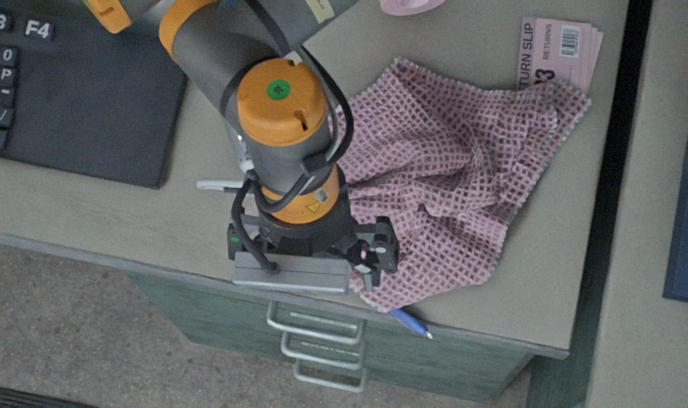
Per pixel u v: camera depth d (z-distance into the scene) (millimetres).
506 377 1945
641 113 1330
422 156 1323
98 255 1362
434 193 1320
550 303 1345
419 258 1323
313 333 1499
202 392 2248
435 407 2237
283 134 968
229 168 1380
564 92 1385
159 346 2266
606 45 1404
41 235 1368
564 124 1379
